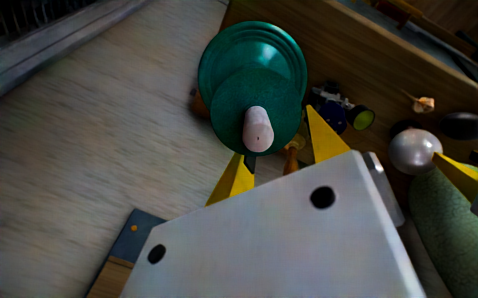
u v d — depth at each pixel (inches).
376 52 16.47
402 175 22.84
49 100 18.39
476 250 14.56
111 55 23.84
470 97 17.28
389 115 19.22
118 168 17.29
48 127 17.12
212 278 2.48
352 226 2.11
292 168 17.22
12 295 11.57
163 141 20.14
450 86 17.04
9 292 11.59
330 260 1.99
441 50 20.05
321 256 2.06
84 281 12.89
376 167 3.30
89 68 21.78
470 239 14.96
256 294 2.11
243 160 6.10
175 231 3.44
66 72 20.55
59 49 20.85
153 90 23.19
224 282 2.37
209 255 2.75
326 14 15.56
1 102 16.90
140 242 14.57
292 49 9.26
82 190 15.51
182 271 2.78
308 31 16.37
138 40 26.88
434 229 16.71
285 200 2.77
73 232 13.99
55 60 20.72
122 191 16.44
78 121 18.28
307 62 17.70
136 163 18.04
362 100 18.82
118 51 24.57
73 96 19.41
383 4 35.50
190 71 27.13
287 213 2.61
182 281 2.67
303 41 16.83
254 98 5.47
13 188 14.15
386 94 18.19
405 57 16.36
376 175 3.29
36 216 13.78
